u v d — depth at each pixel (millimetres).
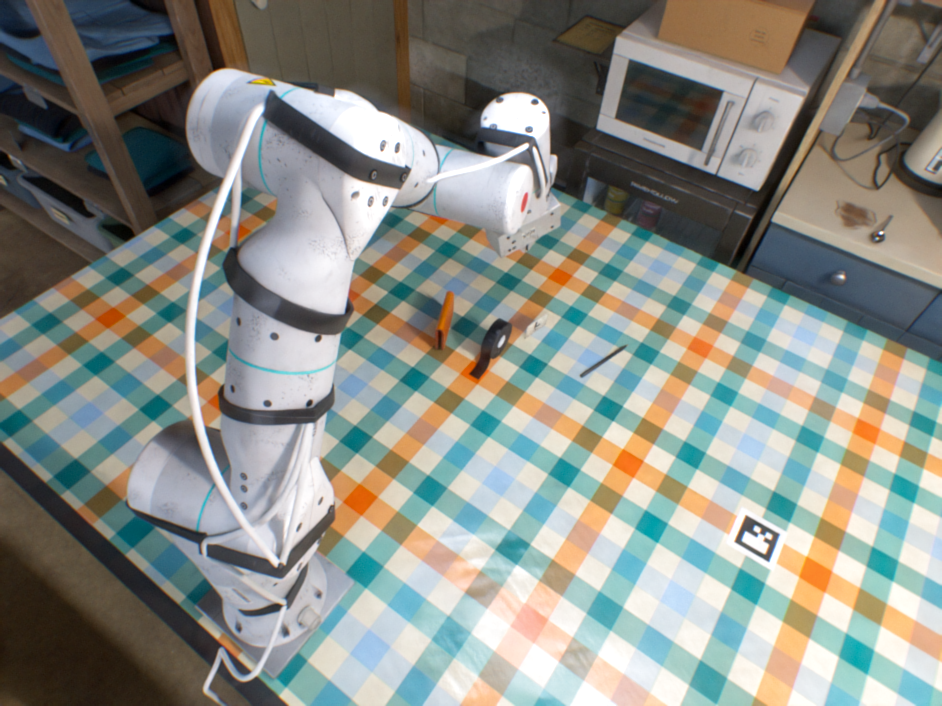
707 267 1547
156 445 688
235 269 562
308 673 947
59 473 1131
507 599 1028
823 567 1086
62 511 1090
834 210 1505
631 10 1984
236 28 1849
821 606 1044
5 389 1236
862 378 1351
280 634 952
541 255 1547
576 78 2240
